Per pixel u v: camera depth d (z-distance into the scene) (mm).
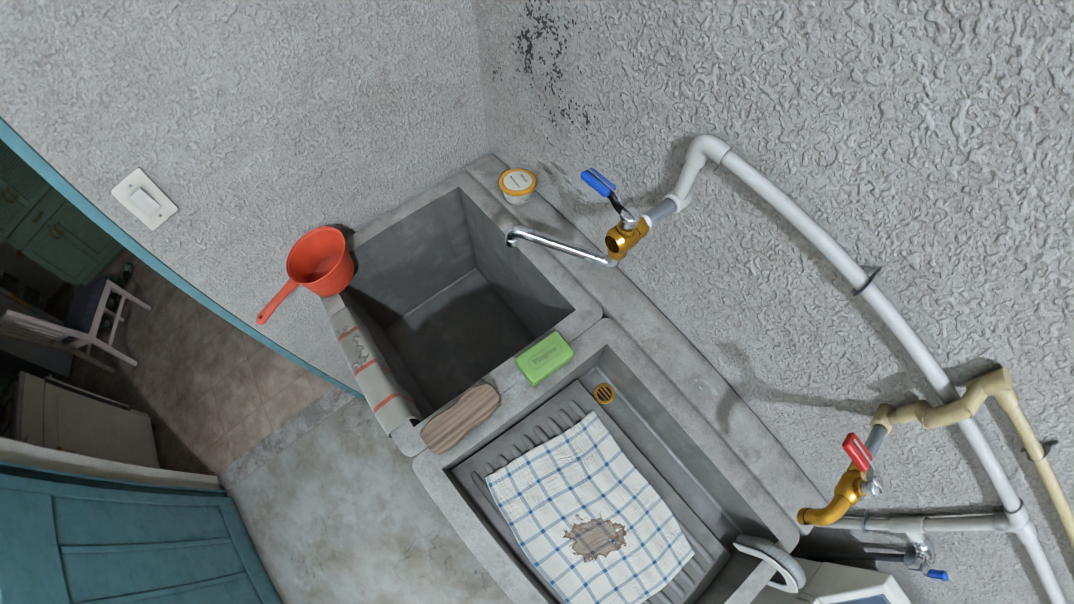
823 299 360
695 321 619
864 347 332
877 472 377
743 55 272
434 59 593
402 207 817
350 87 528
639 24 341
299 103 483
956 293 201
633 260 677
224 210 512
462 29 572
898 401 309
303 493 1263
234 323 703
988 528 187
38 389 614
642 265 662
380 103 597
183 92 319
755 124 314
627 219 390
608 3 349
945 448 257
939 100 144
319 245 714
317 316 915
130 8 178
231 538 1029
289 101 467
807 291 376
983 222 154
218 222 517
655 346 653
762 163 337
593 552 551
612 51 402
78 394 839
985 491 205
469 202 854
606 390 755
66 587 273
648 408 680
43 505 327
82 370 1387
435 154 796
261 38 352
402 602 1093
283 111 472
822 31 193
